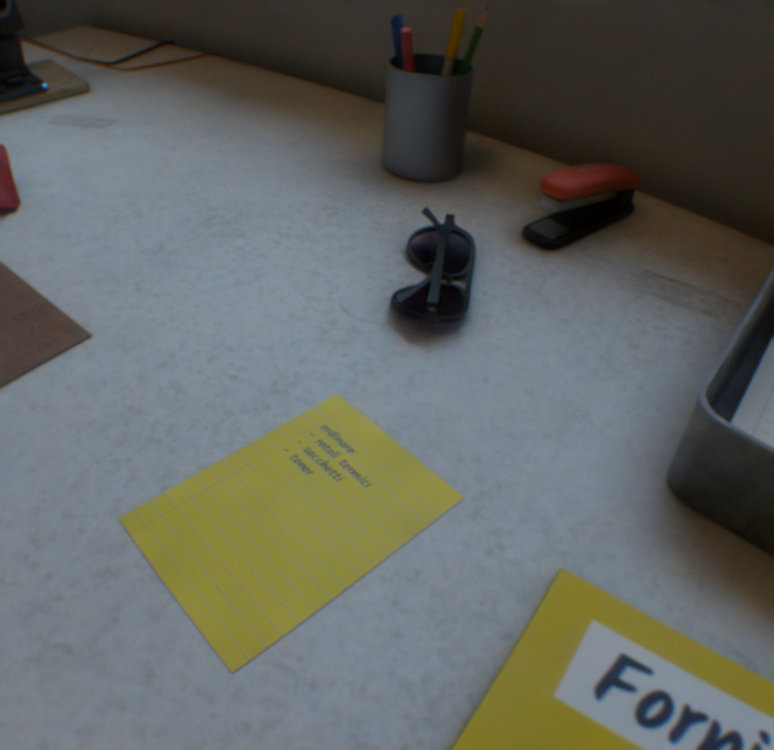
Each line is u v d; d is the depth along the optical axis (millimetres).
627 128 644
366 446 364
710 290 514
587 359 434
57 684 252
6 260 497
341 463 354
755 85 539
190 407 381
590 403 401
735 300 505
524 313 471
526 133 724
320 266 505
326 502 334
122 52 989
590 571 309
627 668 263
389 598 294
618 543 322
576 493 346
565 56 647
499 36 683
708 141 595
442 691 262
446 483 347
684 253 558
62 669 257
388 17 760
